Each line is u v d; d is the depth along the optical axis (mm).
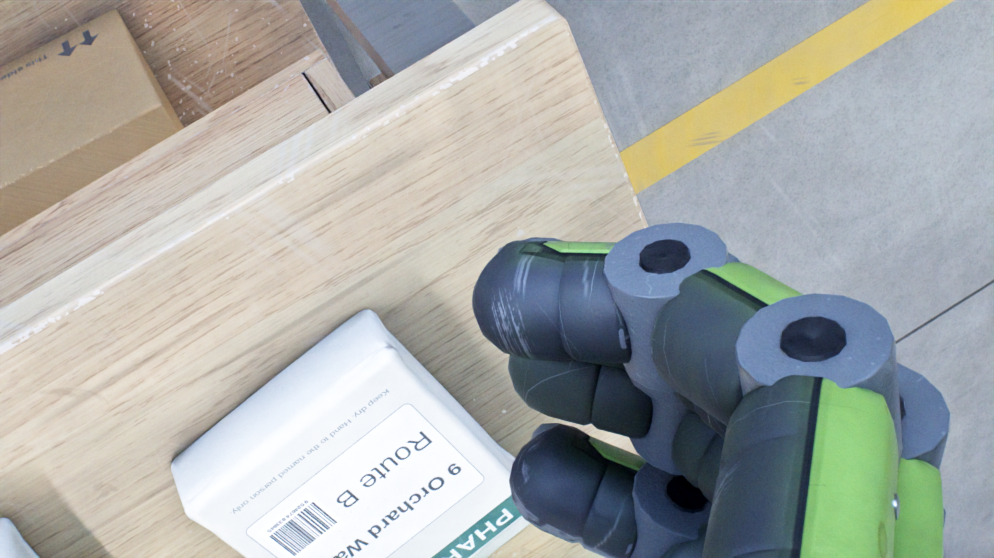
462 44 653
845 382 117
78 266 642
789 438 112
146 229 643
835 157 2025
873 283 2209
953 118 2078
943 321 2332
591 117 680
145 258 627
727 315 128
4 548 648
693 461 170
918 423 138
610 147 694
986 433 2561
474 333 726
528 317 142
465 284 705
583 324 139
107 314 632
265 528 683
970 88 2058
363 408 666
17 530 678
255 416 669
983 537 2754
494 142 665
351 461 681
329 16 1554
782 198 2028
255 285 655
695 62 1830
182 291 641
